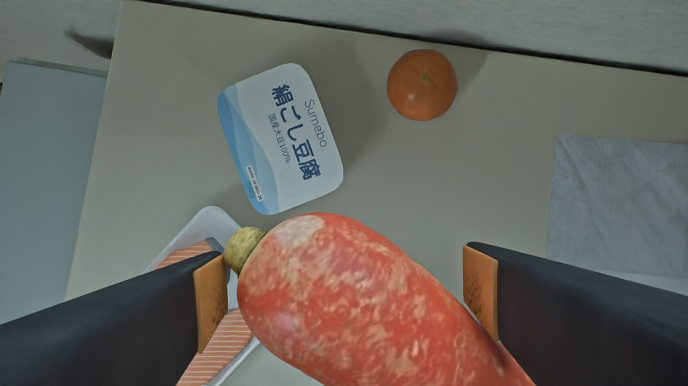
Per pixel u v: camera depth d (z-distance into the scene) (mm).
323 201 444
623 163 418
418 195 435
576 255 419
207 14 462
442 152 435
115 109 468
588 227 419
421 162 436
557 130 425
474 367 112
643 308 64
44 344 58
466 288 134
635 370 60
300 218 123
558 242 421
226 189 454
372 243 118
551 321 83
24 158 611
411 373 108
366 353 108
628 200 416
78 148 605
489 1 359
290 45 453
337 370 111
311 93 406
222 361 421
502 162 429
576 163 422
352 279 110
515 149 428
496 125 431
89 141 604
